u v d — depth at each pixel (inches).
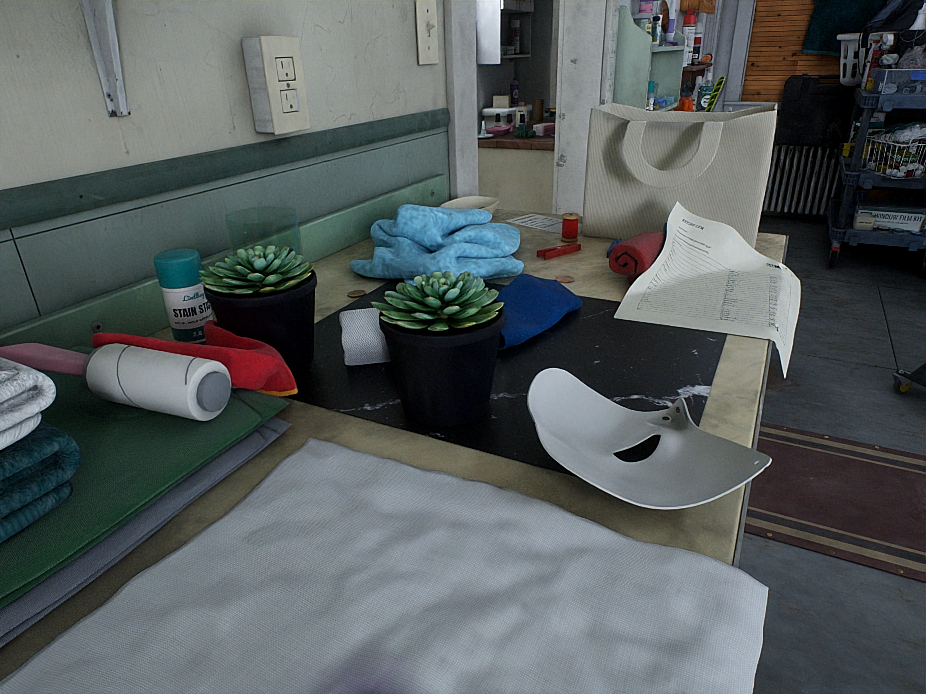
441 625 13.35
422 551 15.34
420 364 19.20
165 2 26.59
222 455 18.57
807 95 163.04
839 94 159.72
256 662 12.65
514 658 12.61
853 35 142.60
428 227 34.87
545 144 95.44
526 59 188.78
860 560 61.40
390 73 41.68
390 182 43.95
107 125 25.31
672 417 20.23
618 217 39.35
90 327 25.45
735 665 12.47
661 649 12.76
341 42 36.85
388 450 19.51
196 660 12.81
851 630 54.37
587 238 40.31
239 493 17.78
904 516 66.86
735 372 23.51
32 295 23.90
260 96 31.15
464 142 50.99
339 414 21.52
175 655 12.93
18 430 13.33
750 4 164.99
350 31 37.39
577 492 17.44
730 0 167.29
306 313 23.51
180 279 24.80
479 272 32.55
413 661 12.51
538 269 34.96
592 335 26.72
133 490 15.87
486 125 181.62
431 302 19.03
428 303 19.16
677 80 106.98
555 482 17.86
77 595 14.55
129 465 17.01
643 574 14.49
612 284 32.47
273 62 30.56
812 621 55.31
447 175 51.05
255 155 32.14
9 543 14.19
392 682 12.17
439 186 48.79
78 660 12.81
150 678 12.39
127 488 15.97
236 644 13.10
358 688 12.15
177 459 17.04
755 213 35.76
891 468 74.34
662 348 25.41
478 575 14.61
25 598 13.67
